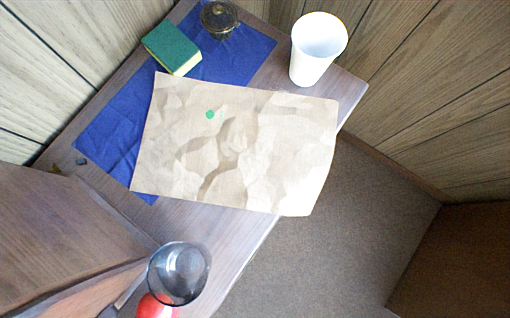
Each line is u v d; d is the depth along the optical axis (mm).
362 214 1417
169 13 554
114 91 517
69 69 457
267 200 465
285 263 1372
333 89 510
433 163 1204
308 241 1392
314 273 1359
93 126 502
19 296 186
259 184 472
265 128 493
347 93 507
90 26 443
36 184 342
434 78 844
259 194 468
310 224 1410
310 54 507
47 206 311
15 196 280
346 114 498
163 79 502
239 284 1355
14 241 223
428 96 915
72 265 247
